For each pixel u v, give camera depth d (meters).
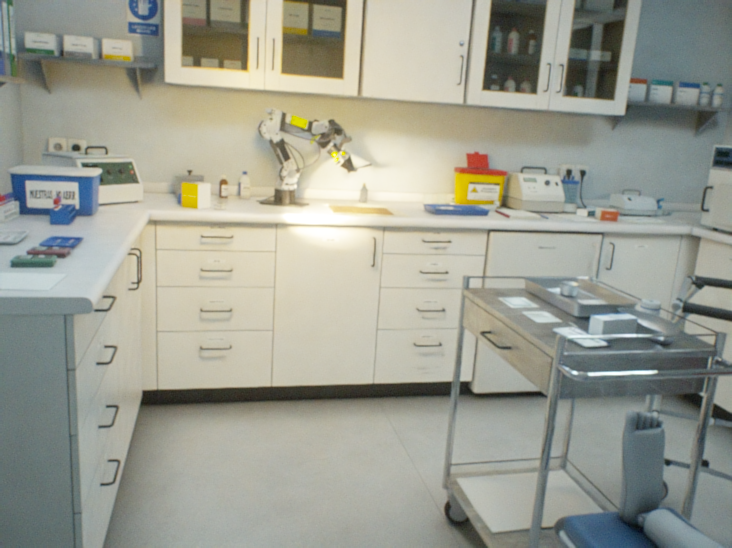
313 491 2.353
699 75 3.725
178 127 3.191
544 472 1.560
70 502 1.525
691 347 1.600
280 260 2.862
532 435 2.894
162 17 3.062
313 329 2.970
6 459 1.469
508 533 1.895
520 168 3.624
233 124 3.243
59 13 2.968
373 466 2.549
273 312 2.934
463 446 2.755
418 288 3.033
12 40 2.196
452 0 3.023
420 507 2.297
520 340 1.677
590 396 1.570
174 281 2.785
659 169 3.811
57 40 2.900
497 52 3.236
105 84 3.077
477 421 2.997
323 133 3.097
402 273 2.998
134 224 2.326
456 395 2.117
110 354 1.938
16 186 2.342
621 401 3.328
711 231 3.116
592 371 1.554
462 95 3.138
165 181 3.238
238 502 2.258
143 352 2.828
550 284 2.091
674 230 3.208
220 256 2.801
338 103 3.329
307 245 2.872
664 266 3.291
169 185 3.227
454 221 2.954
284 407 3.015
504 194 3.640
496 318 1.818
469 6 3.046
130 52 2.919
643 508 1.360
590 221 3.175
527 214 3.168
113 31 3.032
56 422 1.474
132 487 2.307
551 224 3.061
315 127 3.041
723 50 3.720
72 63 3.000
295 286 2.904
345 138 3.094
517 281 3.114
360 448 2.683
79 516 1.539
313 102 3.301
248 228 2.799
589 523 1.402
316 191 3.390
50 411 1.465
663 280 3.310
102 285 1.560
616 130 3.695
